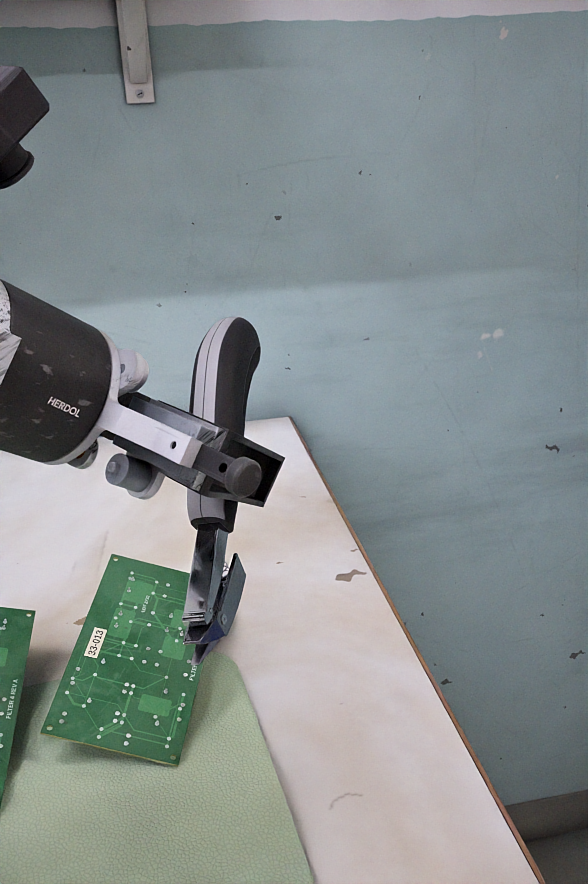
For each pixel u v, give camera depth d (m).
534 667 1.205
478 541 1.099
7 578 0.663
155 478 0.300
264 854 0.405
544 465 1.073
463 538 1.092
